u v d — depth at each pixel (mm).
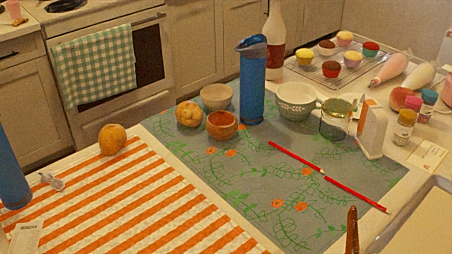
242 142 1015
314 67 1321
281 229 779
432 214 791
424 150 974
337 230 772
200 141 1020
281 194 860
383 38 3388
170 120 1100
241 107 1056
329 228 777
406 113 950
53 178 880
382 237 738
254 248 738
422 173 904
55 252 725
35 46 1866
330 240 752
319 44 1388
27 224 780
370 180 889
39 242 743
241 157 966
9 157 753
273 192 865
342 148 988
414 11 3048
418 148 982
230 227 781
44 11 1925
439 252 711
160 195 856
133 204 834
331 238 756
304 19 3249
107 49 2035
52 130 2146
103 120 2283
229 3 2611
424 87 1242
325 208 823
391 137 1024
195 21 2497
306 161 939
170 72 2500
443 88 1159
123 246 741
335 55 1398
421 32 3073
